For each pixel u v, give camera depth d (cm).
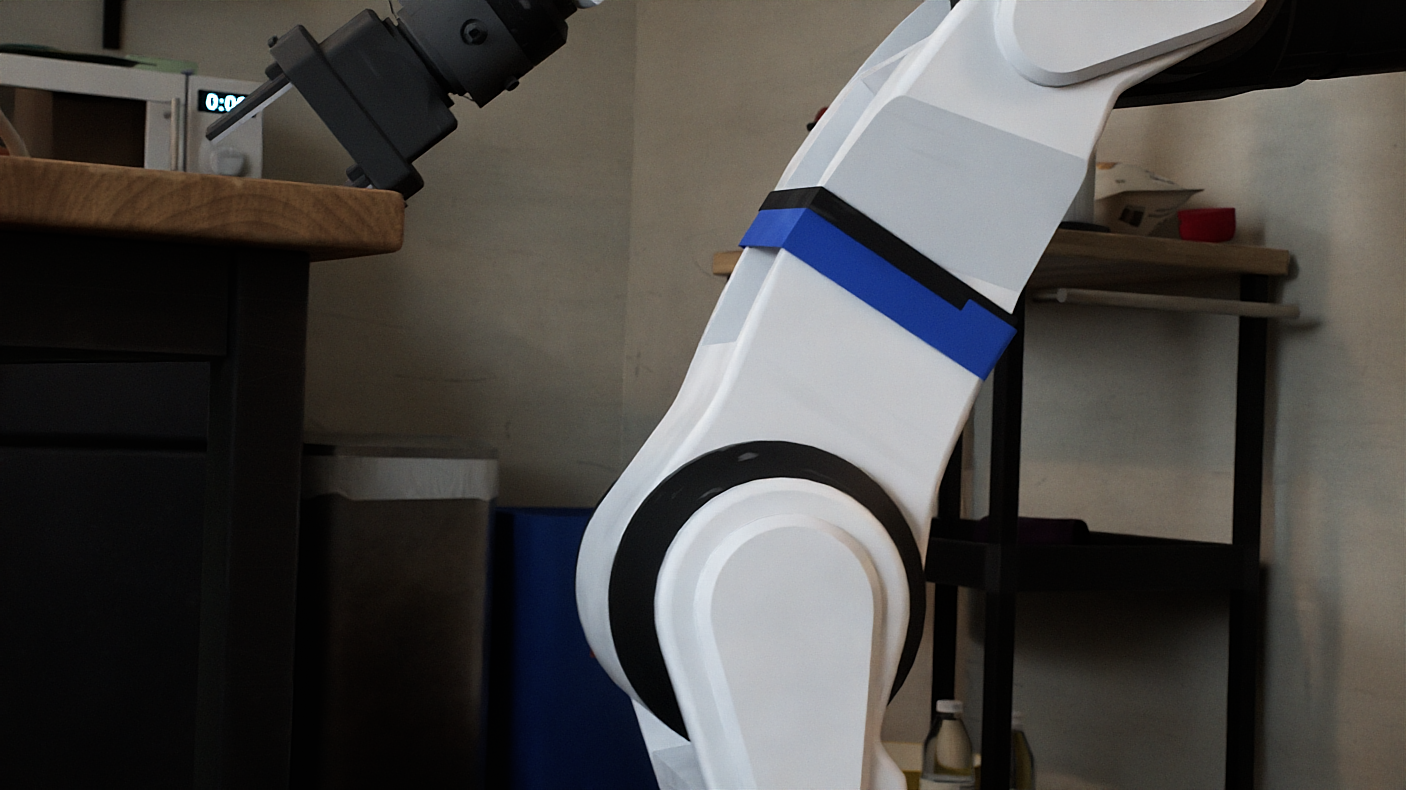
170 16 353.2
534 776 349.2
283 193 96.1
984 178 99.0
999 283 101.0
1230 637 254.3
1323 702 249.7
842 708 94.5
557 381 388.1
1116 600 279.9
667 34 385.7
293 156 363.6
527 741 349.7
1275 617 256.4
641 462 105.1
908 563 98.4
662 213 384.9
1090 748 283.2
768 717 93.9
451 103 133.1
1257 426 253.4
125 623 294.2
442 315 377.0
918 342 100.4
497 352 382.2
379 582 333.7
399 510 335.2
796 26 349.6
